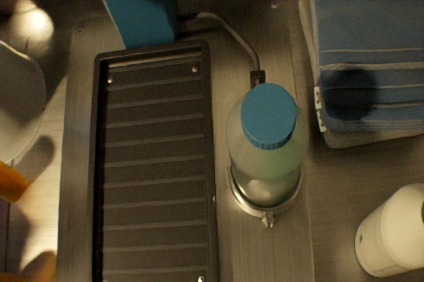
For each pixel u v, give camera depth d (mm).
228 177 593
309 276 581
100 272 608
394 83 553
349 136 597
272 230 606
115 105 687
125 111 683
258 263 595
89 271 594
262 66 686
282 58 686
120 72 706
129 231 624
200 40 686
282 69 680
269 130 424
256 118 430
